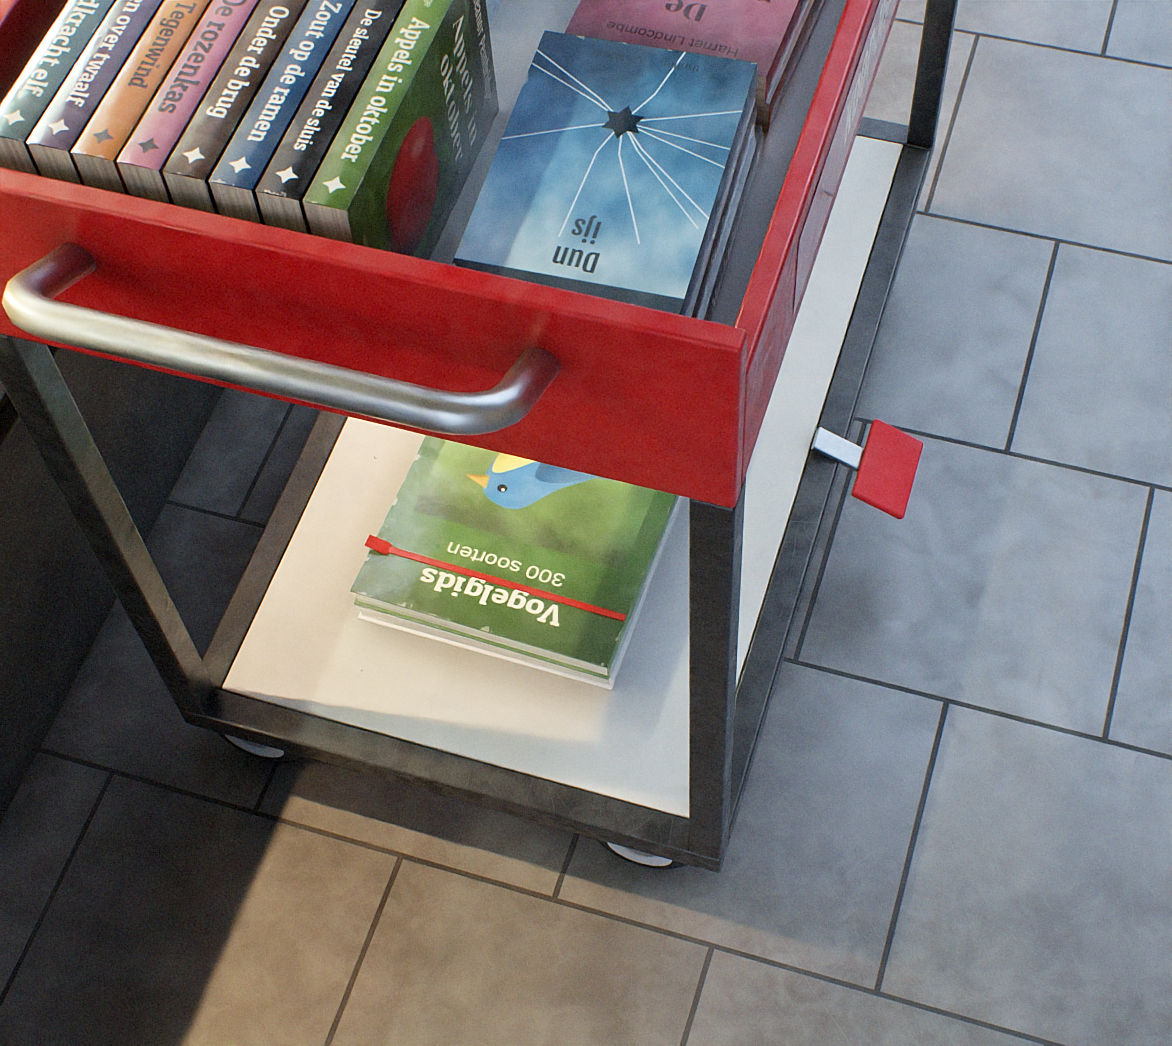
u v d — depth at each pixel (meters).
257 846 1.703
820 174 1.054
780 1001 1.599
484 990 1.619
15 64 1.097
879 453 1.714
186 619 1.837
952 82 2.169
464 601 1.595
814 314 1.801
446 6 1.054
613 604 1.585
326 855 1.695
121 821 1.724
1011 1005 1.586
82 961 1.654
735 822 1.690
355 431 1.757
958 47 2.199
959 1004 1.589
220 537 1.887
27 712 1.727
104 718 1.783
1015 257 2.024
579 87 1.092
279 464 1.931
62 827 1.725
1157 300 1.981
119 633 1.833
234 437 1.953
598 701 1.590
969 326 1.977
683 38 1.145
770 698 1.599
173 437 1.892
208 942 1.657
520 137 1.073
